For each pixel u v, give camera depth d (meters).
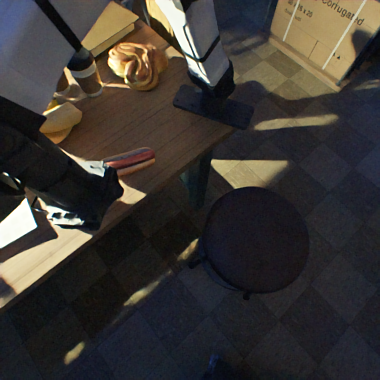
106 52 0.677
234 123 0.585
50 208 0.337
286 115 1.515
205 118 0.602
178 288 1.146
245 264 0.708
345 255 1.208
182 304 1.121
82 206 0.326
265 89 1.589
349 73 1.556
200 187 0.988
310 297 1.137
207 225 0.753
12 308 1.109
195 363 1.039
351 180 1.357
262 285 0.690
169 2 0.284
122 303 1.120
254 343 1.067
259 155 1.409
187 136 0.583
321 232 1.249
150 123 0.595
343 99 1.565
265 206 0.774
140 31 0.713
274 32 1.708
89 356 1.044
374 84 1.613
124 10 0.700
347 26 1.346
